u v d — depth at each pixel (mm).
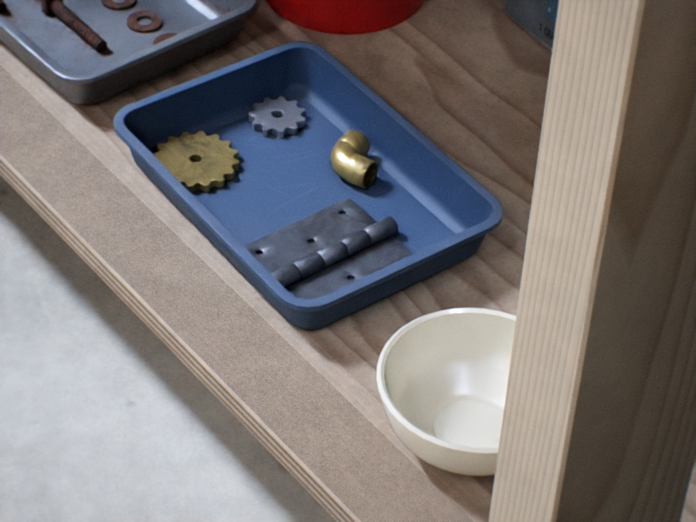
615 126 670
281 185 1233
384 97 1312
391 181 1241
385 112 1244
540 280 744
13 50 1321
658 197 711
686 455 853
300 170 1245
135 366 1325
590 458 796
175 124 1260
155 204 1221
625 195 695
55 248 1410
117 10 1367
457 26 1376
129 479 1250
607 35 654
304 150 1260
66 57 1324
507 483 825
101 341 1342
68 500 1235
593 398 768
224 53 1341
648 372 785
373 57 1345
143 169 1231
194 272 1176
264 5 1386
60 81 1277
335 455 1071
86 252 1196
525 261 747
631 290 738
